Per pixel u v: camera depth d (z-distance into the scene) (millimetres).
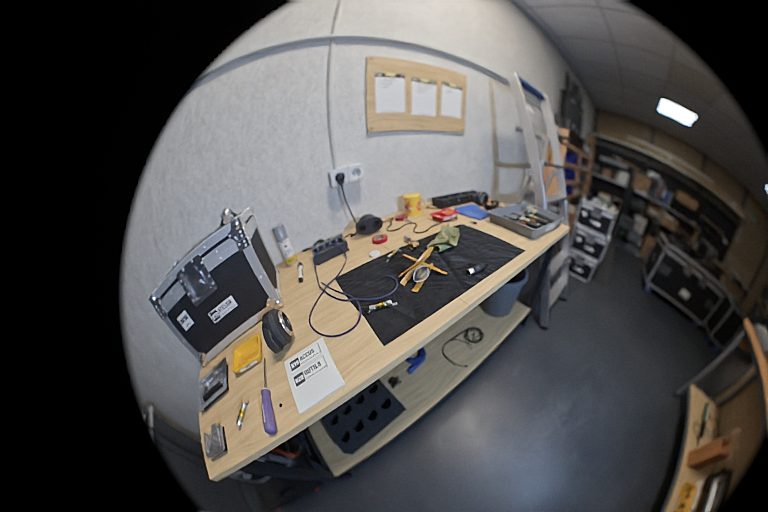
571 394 976
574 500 480
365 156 634
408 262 553
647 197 2260
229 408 160
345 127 491
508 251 618
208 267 180
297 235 596
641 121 1562
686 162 1291
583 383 1022
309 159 471
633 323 1390
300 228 593
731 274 1181
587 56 631
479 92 754
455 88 648
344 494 497
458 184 1106
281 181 434
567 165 1766
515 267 550
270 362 274
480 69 631
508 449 767
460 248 620
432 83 563
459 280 495
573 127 1524
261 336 317
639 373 1003
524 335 1332
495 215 765
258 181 359
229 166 226
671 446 481
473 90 724
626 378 996
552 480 603
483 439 816
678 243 1243
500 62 643
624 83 782
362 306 414
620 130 2067
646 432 653
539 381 1062
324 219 658
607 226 1381
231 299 258
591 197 1415
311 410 228
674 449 449
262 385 231
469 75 633
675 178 1672
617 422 775
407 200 799
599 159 2783
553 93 1142
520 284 980
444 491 599
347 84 360
